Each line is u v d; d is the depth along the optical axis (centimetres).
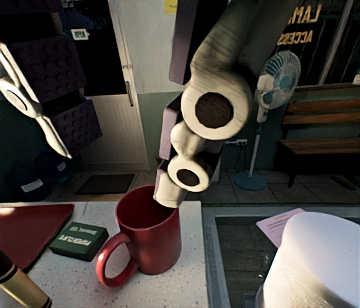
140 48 149.1
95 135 8.8
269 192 167.8
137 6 135.1
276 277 12.8
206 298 19.1
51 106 6.6
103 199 170.9
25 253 25.1
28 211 31.9
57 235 28.0
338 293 8.3
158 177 5.9
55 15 5.6
